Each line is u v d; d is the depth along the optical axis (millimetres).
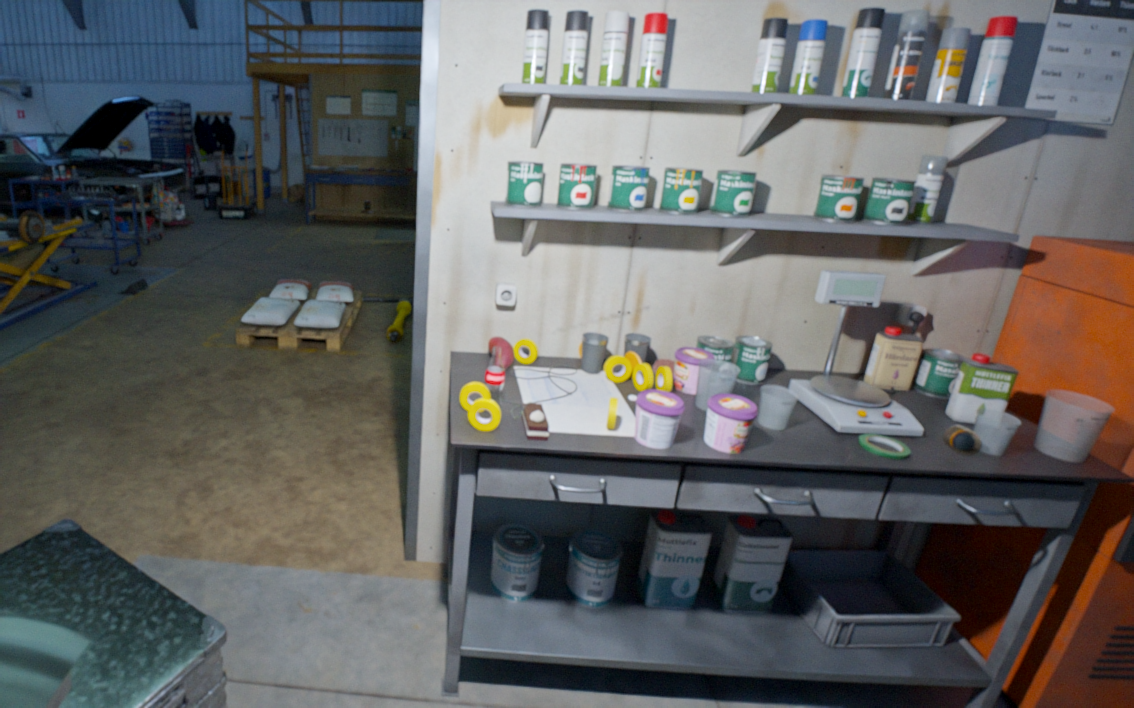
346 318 4719
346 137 10013
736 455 1406
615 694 1763
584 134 1779
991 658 1594
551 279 1923
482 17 1705
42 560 1768
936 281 1811
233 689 1754
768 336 1915
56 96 13931
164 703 1408
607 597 1847
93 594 1648
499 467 1491
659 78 1603
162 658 1456
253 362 4179
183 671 1433
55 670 819
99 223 8883
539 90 1568
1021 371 1739
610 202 1721
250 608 2058
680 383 1750
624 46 1585
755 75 1593
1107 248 1532
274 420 3375
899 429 1495
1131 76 1579
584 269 1904
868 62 1530
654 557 1810
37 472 2808
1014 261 1769
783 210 1791
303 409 3515
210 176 12876
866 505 1434
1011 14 1568
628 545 2138
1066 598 1550
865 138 1706
